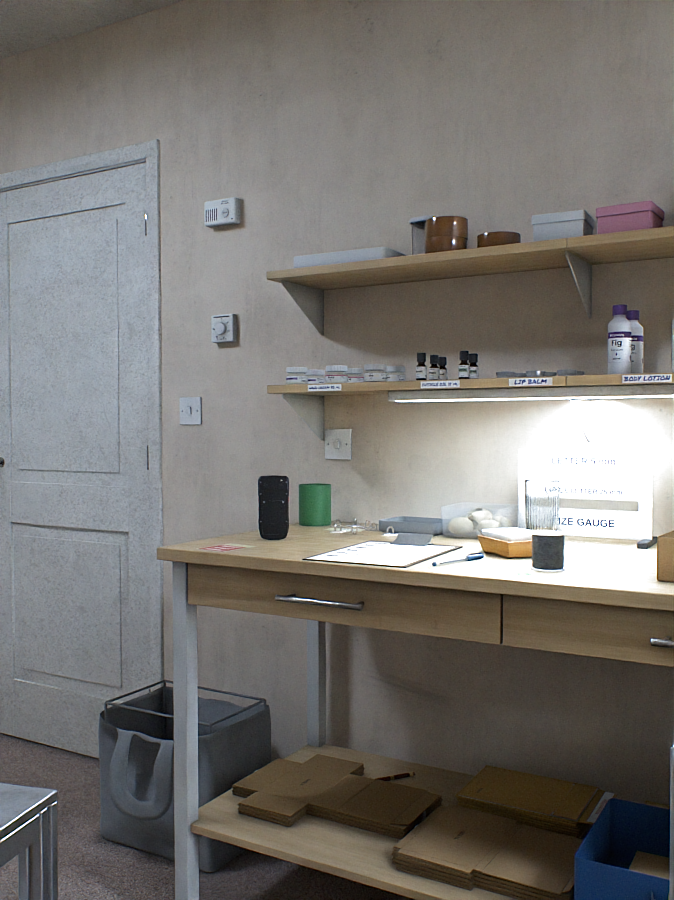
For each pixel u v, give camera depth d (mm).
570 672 2172
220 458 2711
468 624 1618
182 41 2744
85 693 3059
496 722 2274
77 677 3068
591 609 1502
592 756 2150
